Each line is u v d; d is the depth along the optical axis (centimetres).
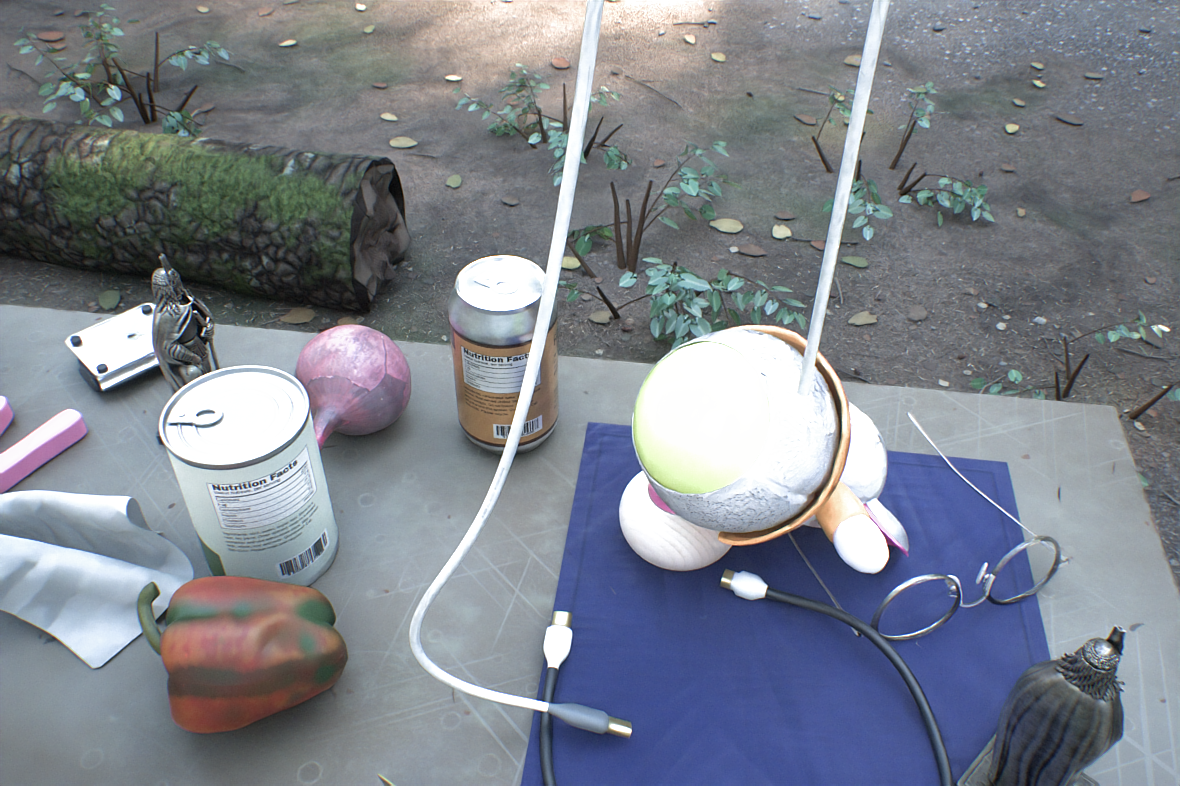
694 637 60.4
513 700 54.4
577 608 61.7
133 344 75.2
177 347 66.1
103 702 57.1
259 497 56.7
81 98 267.2
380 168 230.6
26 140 234.3
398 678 58.3
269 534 58.6
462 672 58.7
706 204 267.8
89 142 232.0
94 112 281.6
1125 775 54.8
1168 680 58.9
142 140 232.5
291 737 55.7
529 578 63.4
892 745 55.7
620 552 64.8
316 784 53.9
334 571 63.6
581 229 256.7
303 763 54.7
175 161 227.0
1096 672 45.6
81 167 229.2
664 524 61.2
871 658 59.5
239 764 54.6
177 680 51.1
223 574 61.2
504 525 66.4
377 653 59.5
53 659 59.0
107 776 54.1
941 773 54.1
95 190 228.1
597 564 64.1
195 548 64.8
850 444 60.6
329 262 221.9
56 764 54.5
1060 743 48.0
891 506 67.8
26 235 236.8
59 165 230.0
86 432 71.5
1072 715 47.0
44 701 57.1
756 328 58.0
